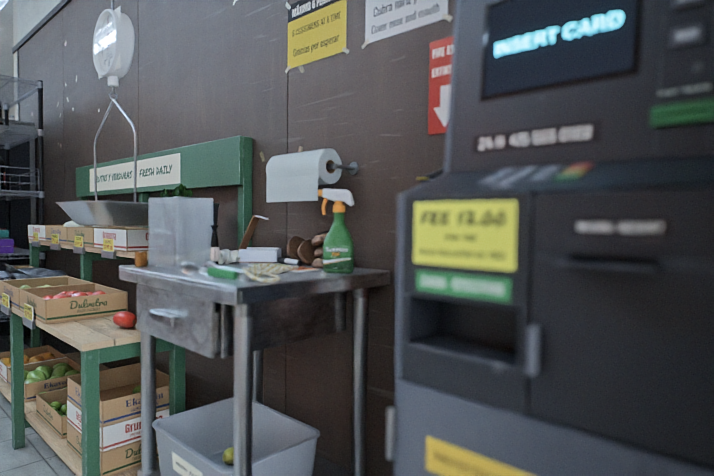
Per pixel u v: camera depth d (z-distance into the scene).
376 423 1.419
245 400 1.066
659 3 0.635
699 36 0.599
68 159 3.275
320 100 1.554
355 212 1.459
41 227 2.622
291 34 1.643
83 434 1.431
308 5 1.581
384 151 1.376
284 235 1.695
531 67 0.747
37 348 2.830
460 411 0.685
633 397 0.534
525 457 0.620
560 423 0.589
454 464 0.693
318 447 1.597
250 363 1.071
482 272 0.656
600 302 0.555
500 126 0.778
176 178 2.099
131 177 2.422
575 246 0.573
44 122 3.637
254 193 1.813
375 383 1.419
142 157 2.331
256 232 1.809
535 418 0.619
